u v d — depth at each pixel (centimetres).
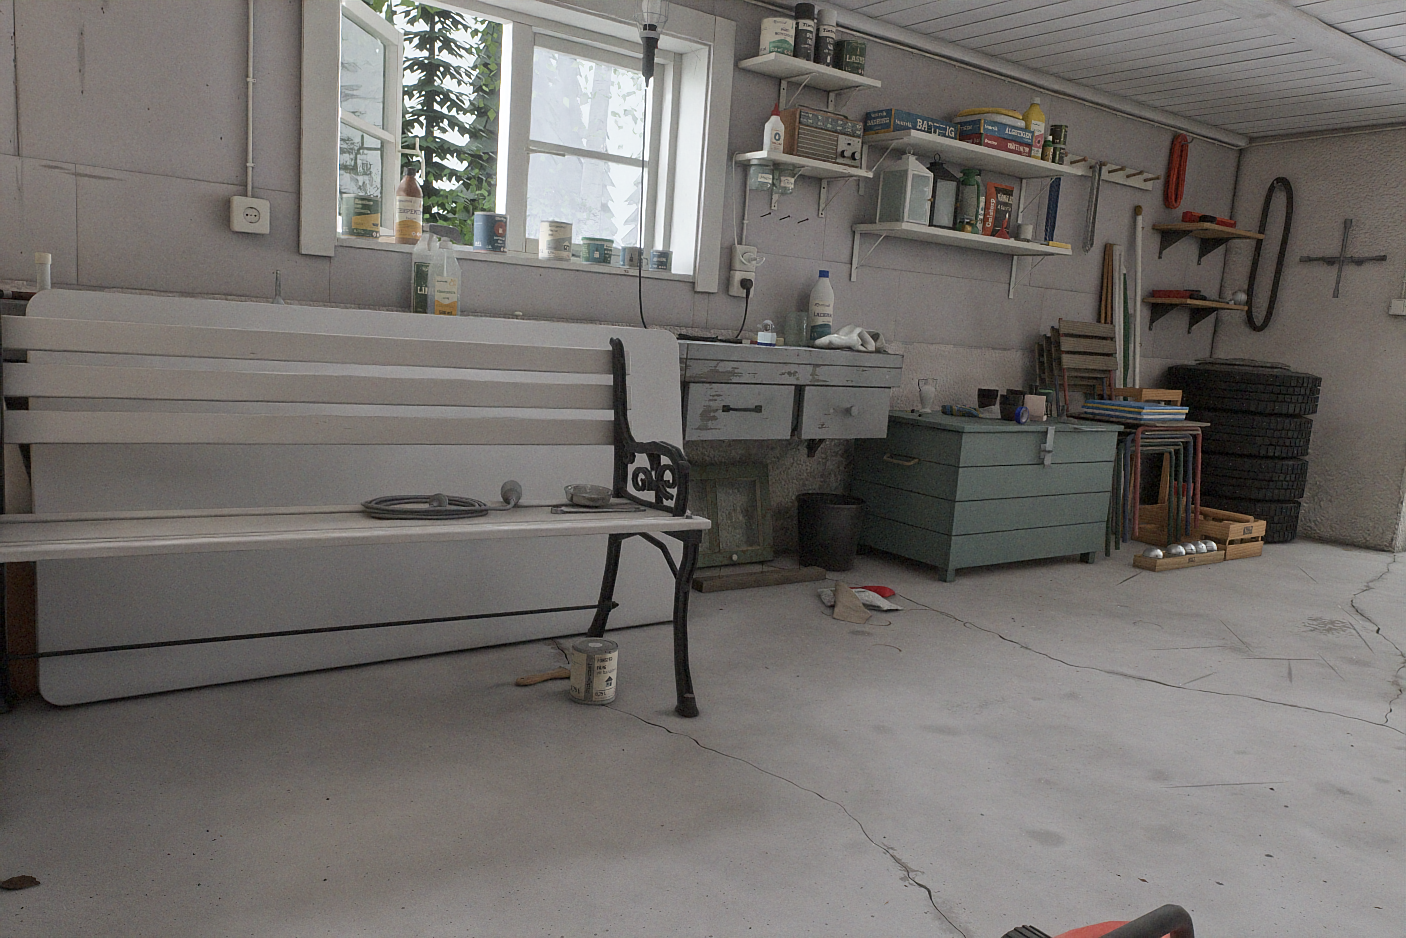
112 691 206.1
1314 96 435.8
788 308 369.4
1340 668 290.5
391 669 235.2
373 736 198.8
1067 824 183.3
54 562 201.2
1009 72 413.0
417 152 339.0
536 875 154.2
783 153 345.2
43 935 133.3
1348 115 465.2
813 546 360.2
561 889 150.9
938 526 356.4
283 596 225.5
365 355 219.9
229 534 177.0
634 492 279.5
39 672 199.3
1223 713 246.6
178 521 190.4
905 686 248.2
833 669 256.9
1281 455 471.2
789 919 147.5
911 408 415.5
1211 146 512.5
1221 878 168.7
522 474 260.1
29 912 137.8
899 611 315.2
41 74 232.7
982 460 355.2
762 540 367.0
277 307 227.0
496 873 153.9
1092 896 160.0
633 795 181.8
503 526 198.9
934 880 160.9
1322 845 183.2
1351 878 172.4
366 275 280.5
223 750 188.6
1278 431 469.2
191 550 169.9
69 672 202.0
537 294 310.9
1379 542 482.6
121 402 208.8
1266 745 228.2
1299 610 354.9
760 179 335.2
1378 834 189.3
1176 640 306.1
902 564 380.3
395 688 223.8
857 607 310.3
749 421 316.2
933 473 357.6
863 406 344.0
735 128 344.3
